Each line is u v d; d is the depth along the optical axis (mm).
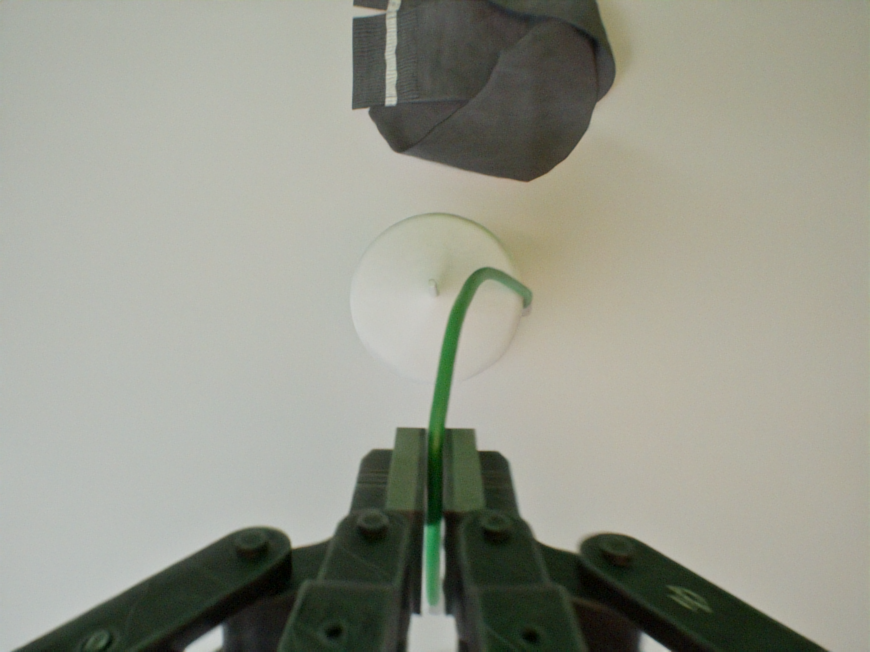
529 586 92
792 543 388
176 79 415
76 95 417
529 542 109
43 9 420
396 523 114
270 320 406
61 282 412
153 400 407
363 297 275
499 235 402
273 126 411
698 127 400
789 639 89
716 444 392
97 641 87
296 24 413
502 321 272
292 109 411
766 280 394
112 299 411
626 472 393
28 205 415
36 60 419
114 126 415
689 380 394
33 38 420
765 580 387
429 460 148
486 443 397
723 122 399
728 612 94
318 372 403
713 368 394
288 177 409
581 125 400
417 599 125
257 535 107
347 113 409
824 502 388
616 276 398
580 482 394
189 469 404
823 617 385
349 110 409
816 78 398
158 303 409
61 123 416
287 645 80
